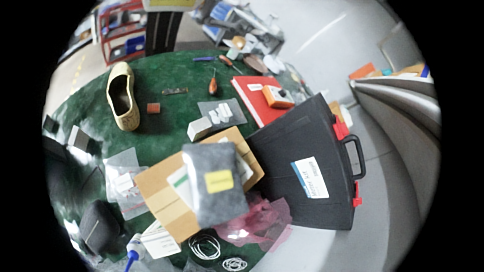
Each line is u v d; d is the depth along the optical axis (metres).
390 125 0.186
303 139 0.168
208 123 0.249
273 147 0.222
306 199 0.214
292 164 0.203
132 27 0.422
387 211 0.089
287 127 0.179
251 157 0.205
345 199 0.140
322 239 0.207
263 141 0.232
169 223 0.104
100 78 0.131
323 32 0.892
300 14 0.904
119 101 0.170
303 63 1.428
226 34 1.592
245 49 1.571
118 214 0.114
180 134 0.261
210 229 0.220
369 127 0.447
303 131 0.163
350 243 0.124
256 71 0.538
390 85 0.097
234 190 0.127
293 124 0.169
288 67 0.951
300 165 0.191
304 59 1.378
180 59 0.324
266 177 0.281
